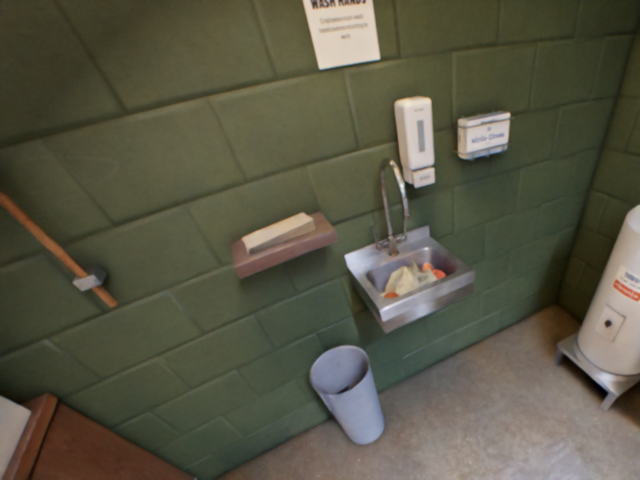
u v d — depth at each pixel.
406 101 0.850
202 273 0.939
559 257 1.895
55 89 0.555
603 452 1.508
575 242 1.853
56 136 0.596
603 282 1.375
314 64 0.742
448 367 1.952
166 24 0.576
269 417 1.522
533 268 1.834
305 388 1.524
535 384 1.811
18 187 0.611
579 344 1.674
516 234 1.565
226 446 1.494
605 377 1.579
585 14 0.979
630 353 1.413
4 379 0.818
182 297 0.950
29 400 0.888
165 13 0.566
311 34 0.698
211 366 1.169
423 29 0.802
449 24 0.822
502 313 1.987
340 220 1.063
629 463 1.458
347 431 1.557
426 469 1.546
